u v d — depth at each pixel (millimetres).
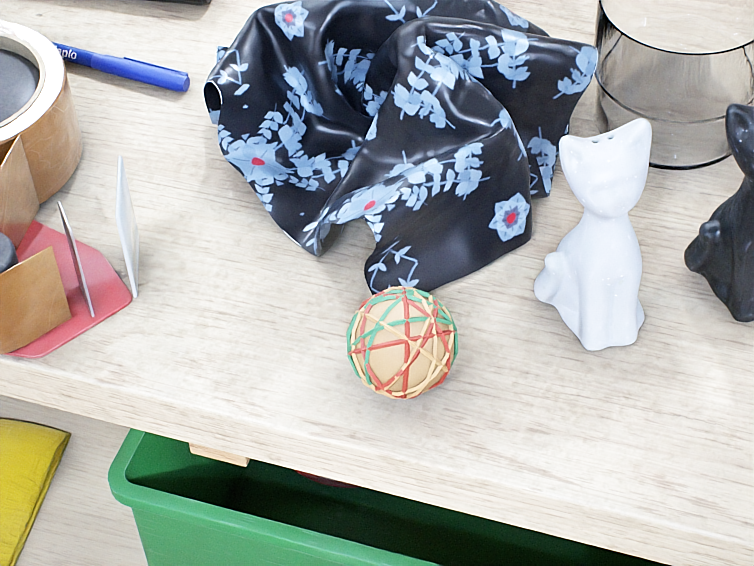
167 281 734
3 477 1336
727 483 645
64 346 709
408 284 712
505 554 1272
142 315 720
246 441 690
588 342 690
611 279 666
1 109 744
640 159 633
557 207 757
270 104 766
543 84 741
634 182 633
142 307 723
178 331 713
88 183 781
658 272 726
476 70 735
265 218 759
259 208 764
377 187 698
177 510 1055
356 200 698
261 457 695
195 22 864
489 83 740
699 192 760
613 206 634
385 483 678
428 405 679
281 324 713
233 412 680
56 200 774
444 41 722
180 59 843
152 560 1142
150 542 1122
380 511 1305
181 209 766
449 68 712
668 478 648
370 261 692
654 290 718
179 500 1060
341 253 742
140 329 714
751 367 686
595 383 683
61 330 713
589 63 739
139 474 1105
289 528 1041
